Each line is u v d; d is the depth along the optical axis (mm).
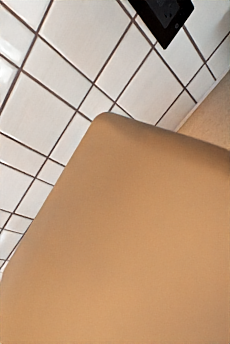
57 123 391
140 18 330
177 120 465
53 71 338
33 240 53
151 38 352
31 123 377
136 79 385
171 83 409
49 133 397
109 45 340
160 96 419
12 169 419
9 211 479
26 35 302
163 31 346
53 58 328
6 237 524
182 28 357
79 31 317
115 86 381
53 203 52
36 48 314
